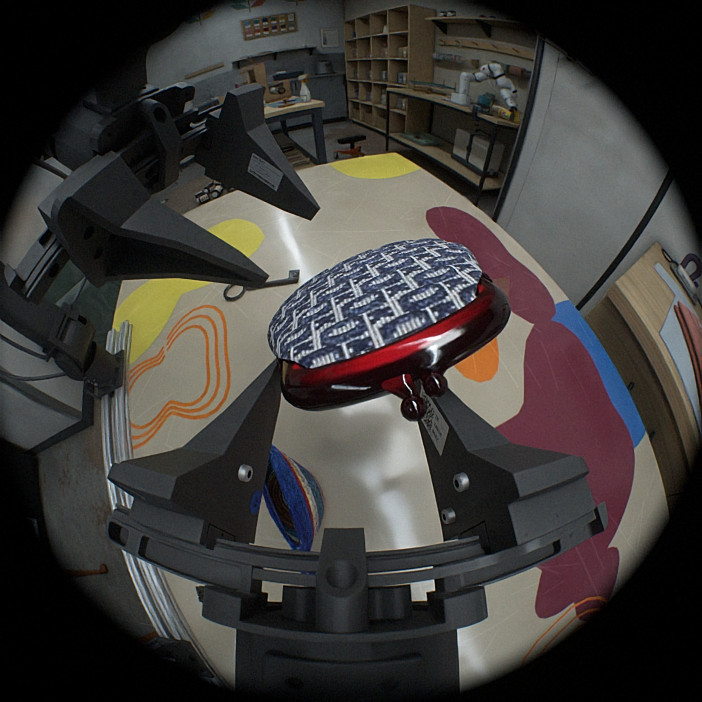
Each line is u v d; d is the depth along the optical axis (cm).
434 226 45.9
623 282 27.5
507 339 33.2
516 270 39.9
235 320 37.0
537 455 5.2
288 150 196.9
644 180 32.4
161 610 14.8
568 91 37.5
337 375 8.1
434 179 56.8
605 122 33.3
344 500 24.8
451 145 200.3
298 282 39.9
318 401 8.2
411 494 24.7
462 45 102.4
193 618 15.4
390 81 184.7
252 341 35.0
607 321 33.5
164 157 7.2
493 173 158.1
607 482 20.7
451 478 7.7
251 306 38.1
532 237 101.3
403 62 163.4
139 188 5.6
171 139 6.8
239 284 9.9
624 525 16.0
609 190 49.9
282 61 218.7
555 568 16.6
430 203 50.4
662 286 27.5
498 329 7.6
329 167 61.9
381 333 8.6
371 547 21.9
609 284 68.4
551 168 70.5
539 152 71.0
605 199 53.8
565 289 94.1
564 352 31.5
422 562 5.1
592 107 33.7
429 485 25.0
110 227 5.3
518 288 37.8
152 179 8.7
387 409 29.6
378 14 115.7
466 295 8.6
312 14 151.4
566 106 43.7
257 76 126.5
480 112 106.7
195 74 179.8
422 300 8.7
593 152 47.0
